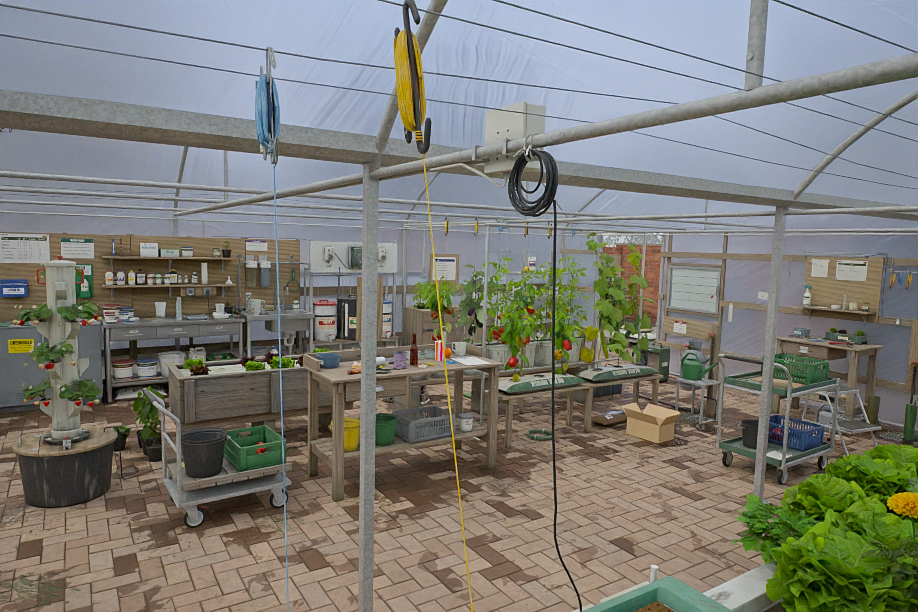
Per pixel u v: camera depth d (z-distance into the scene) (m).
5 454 4.799
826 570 1.674
